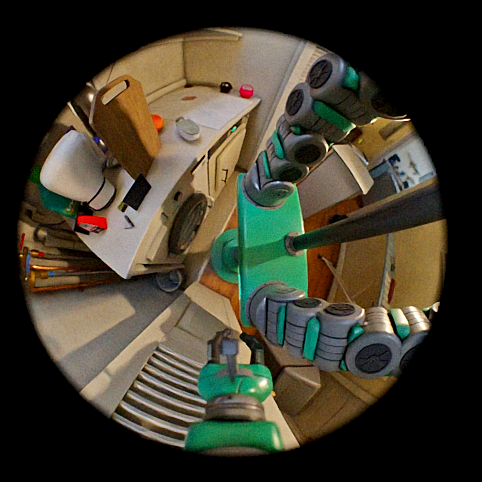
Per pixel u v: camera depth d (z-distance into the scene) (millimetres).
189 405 101
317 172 870
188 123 364
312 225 1463
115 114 128
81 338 140
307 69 208
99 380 52
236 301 1198
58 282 199
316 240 293
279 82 397
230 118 464
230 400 60
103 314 293
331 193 858
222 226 1291
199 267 1201
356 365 78
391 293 475
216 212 1308
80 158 134
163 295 814
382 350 58
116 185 345
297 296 258
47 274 127
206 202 840
